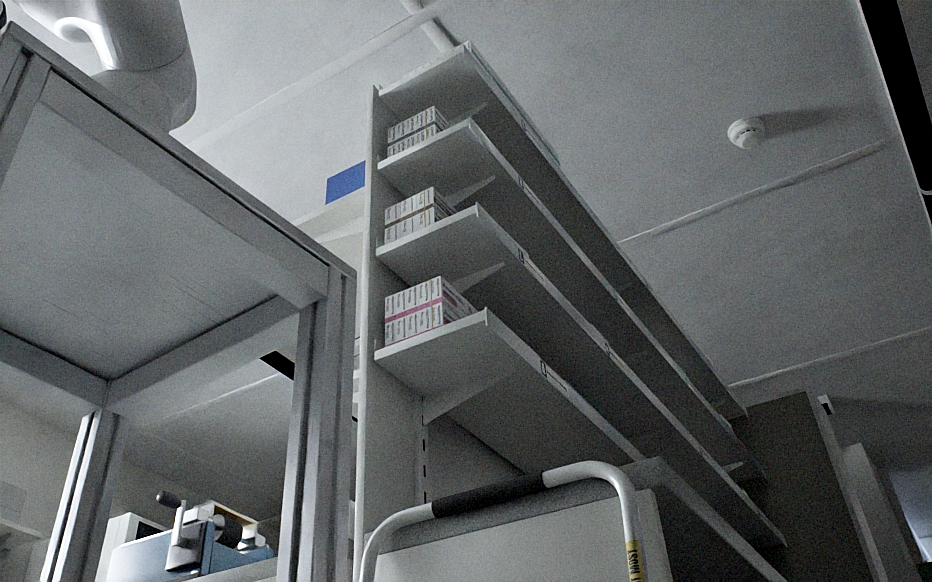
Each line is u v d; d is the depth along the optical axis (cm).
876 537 388.7
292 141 260.5
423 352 149.7
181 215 71.6
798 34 229.9
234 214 74.5
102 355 95.6
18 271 83.8
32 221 78.0
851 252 301.4
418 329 151.5
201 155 265.1
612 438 172.9
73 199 75.7
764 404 314.8
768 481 299.2
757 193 277.3
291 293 80.1
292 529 67.4
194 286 85.6
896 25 219.6
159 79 102.7
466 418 168.2
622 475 109.9
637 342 234.8
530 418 168.2
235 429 404.4
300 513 68.7
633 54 235.0
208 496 464.0
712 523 120.3
